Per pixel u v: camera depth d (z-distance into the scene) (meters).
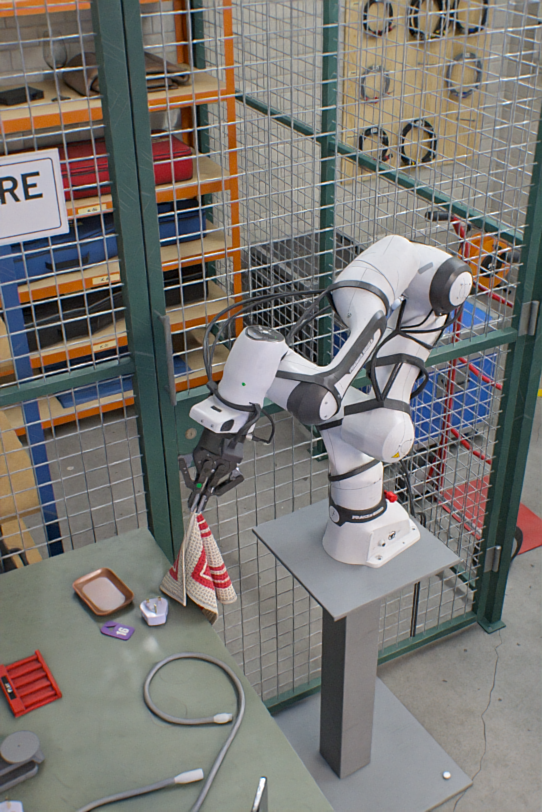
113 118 1.618
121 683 1.653
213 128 4.028
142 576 1.880
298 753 2.579
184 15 3.707
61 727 1.576
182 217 3.782
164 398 1.958
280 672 2.834
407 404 1.917
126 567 1.903
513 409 2.531
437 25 4.267
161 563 1.912
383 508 2.067
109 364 1.872
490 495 2.692
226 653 1.710
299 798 1.462
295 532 2.184
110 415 4.019
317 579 2.052
